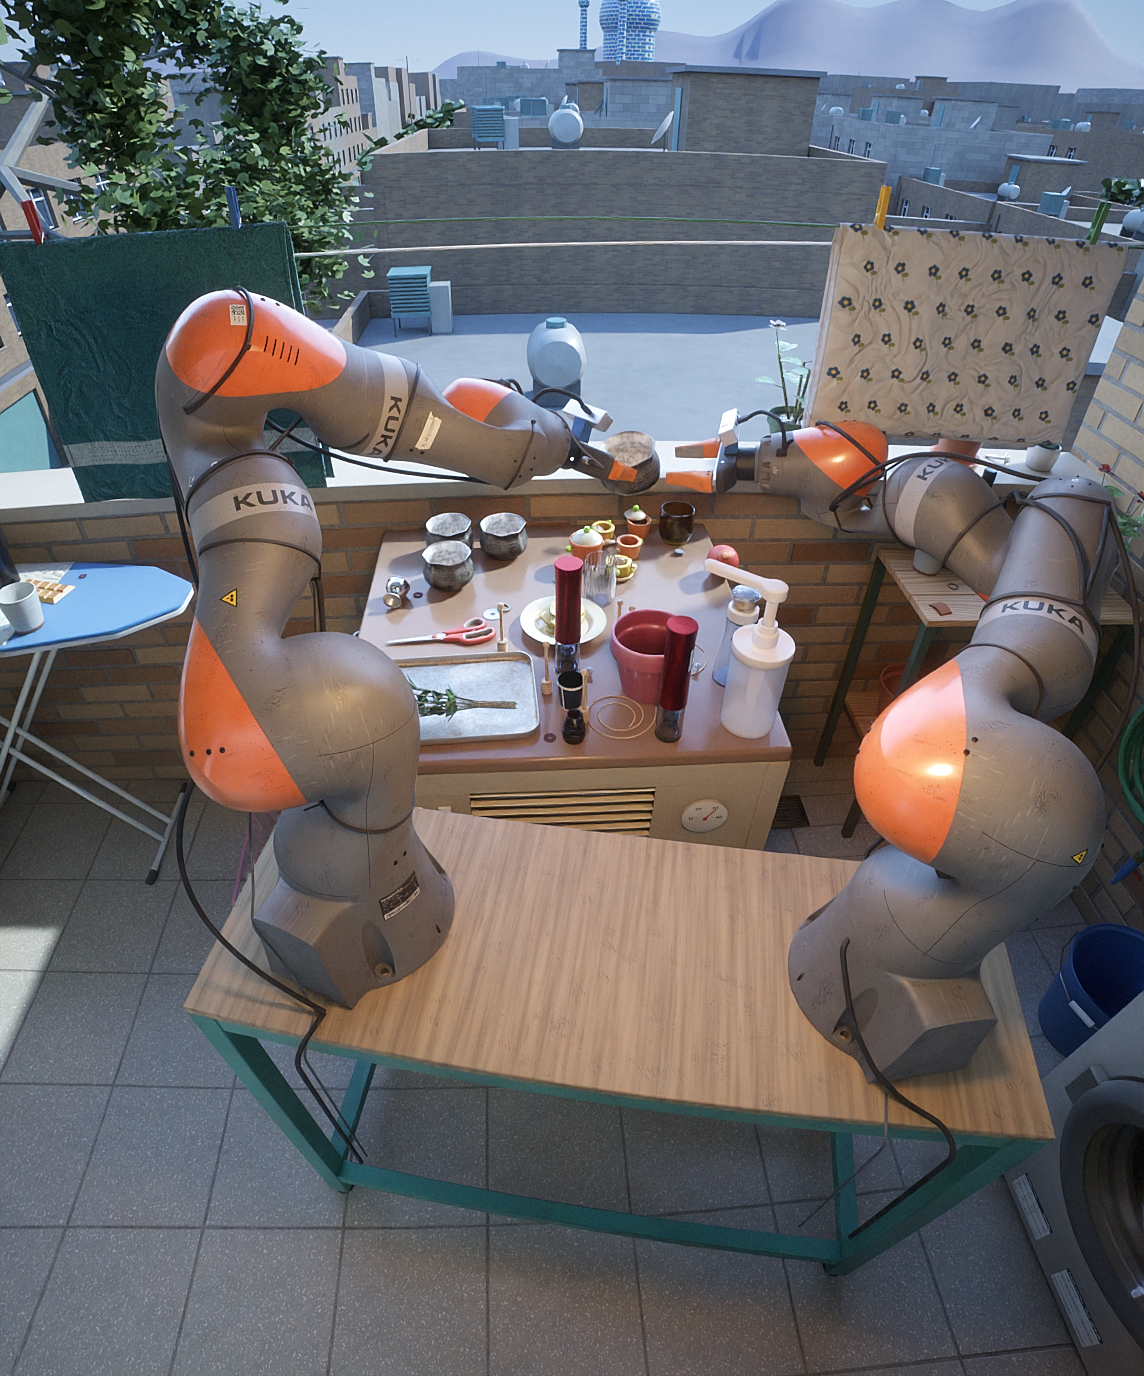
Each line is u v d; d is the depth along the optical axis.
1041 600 0.778
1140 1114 1.076
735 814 1.373
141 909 1.999
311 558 0.792
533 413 1.056
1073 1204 1.219
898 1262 1.385
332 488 1.731
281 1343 1.279
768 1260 1.396
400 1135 1.582
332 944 0.852
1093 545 0.796
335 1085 1.662
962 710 0.679
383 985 0.931
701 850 1.100
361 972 0.907
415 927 0.933
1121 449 1.793
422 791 1.284
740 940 0.988
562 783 1.290
